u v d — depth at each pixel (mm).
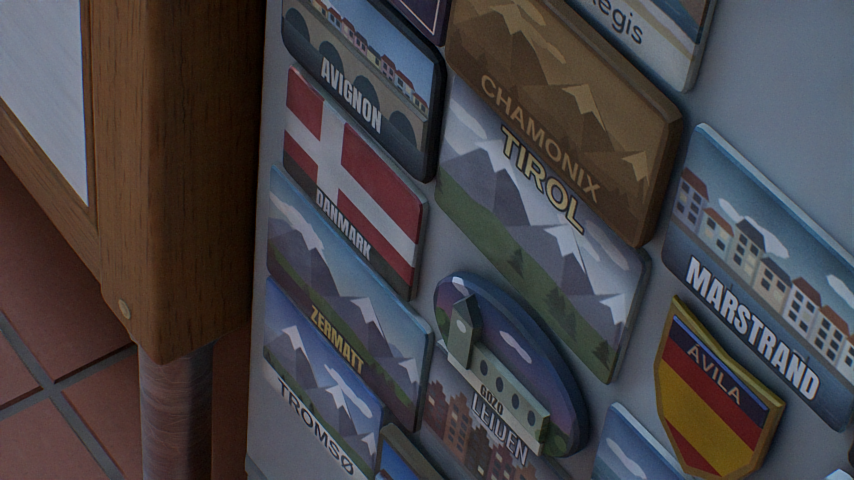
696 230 472
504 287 567
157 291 731
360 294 640
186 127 675
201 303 752
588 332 533
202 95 668
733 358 487
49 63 733
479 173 546
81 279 973
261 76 685
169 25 633
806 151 431
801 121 428
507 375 568
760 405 476
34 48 740
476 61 515
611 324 522
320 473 741
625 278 507
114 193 721
